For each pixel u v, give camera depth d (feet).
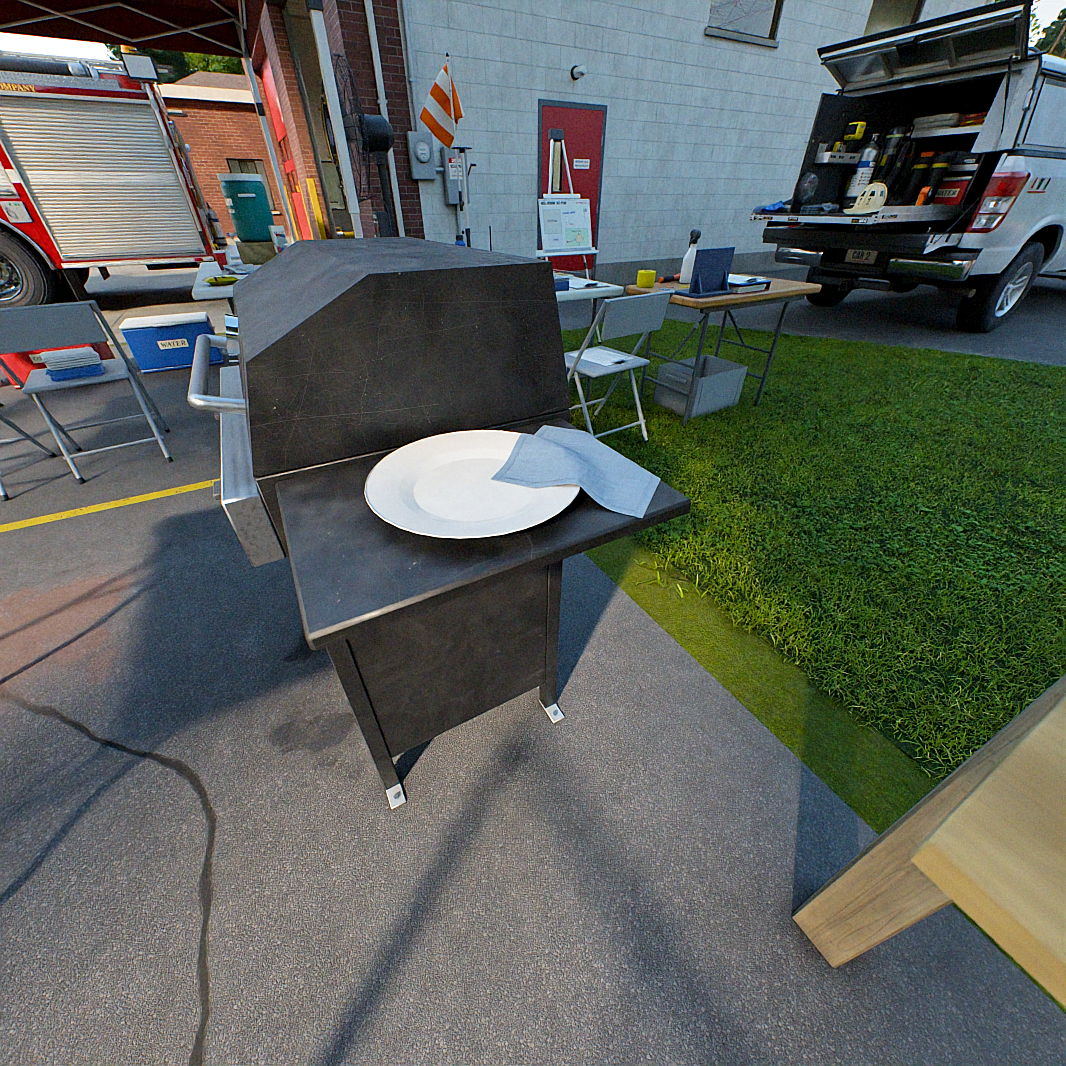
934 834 0.744
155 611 5.147
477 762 3.742
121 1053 2.470
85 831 3.346
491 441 2.087
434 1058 2.450
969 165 13.043
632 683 4.347
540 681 3.841
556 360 2.268
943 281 14.693
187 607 5.196
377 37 15.164
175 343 12.306
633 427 9.227
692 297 7.535
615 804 3.476
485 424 2.262
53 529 6.456
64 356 7.124
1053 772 0.818
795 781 3.607
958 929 2.871
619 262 23.755
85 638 4.832
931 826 1.931
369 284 1.704
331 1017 2.575
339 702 4.198
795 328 16.257
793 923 2.899
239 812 3.444
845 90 13.913
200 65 153.065
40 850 3.249
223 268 10.976
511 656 3.442
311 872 3.134
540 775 3.655
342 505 1.753
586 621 4.991
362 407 1.928
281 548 2.084
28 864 3.180
